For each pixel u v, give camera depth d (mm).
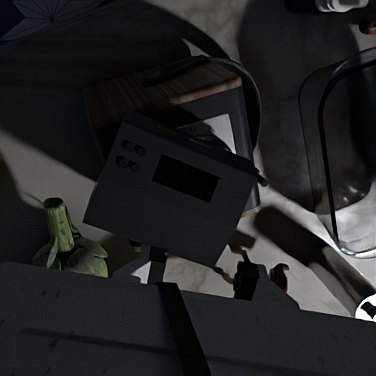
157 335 166
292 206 625
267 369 164
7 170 504
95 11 461
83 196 540
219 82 378
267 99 549
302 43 532
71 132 505
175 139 344
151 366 156
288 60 536
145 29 480
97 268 504
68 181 527
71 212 544
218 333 173
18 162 504
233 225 356
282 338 178
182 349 146
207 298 192
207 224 353
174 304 177
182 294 191
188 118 382
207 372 136
